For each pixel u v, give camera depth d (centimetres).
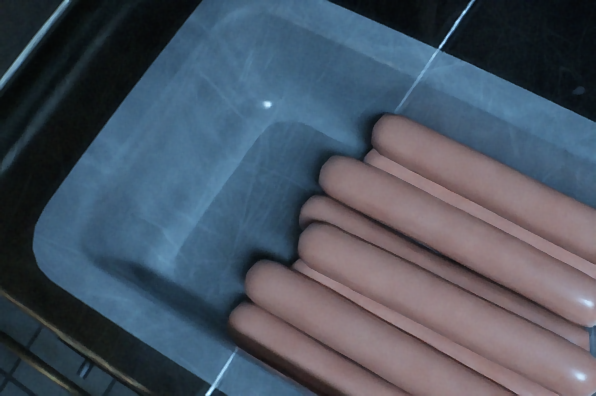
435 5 51.1
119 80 50.6
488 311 40.3
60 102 50.4
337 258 41.7
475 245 41.8
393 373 40.0
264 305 42.0
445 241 42.3
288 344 41.7
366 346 40.2
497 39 50.0
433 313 40.6
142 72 50.7
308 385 41.5
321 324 40.8
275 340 41.8
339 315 40.7
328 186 44.0
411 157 43.7
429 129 44.0
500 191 42.3
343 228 43.6
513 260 41.4
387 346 40.0
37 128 49.8
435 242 42.6
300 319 41.2
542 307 42.3
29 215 47.8
